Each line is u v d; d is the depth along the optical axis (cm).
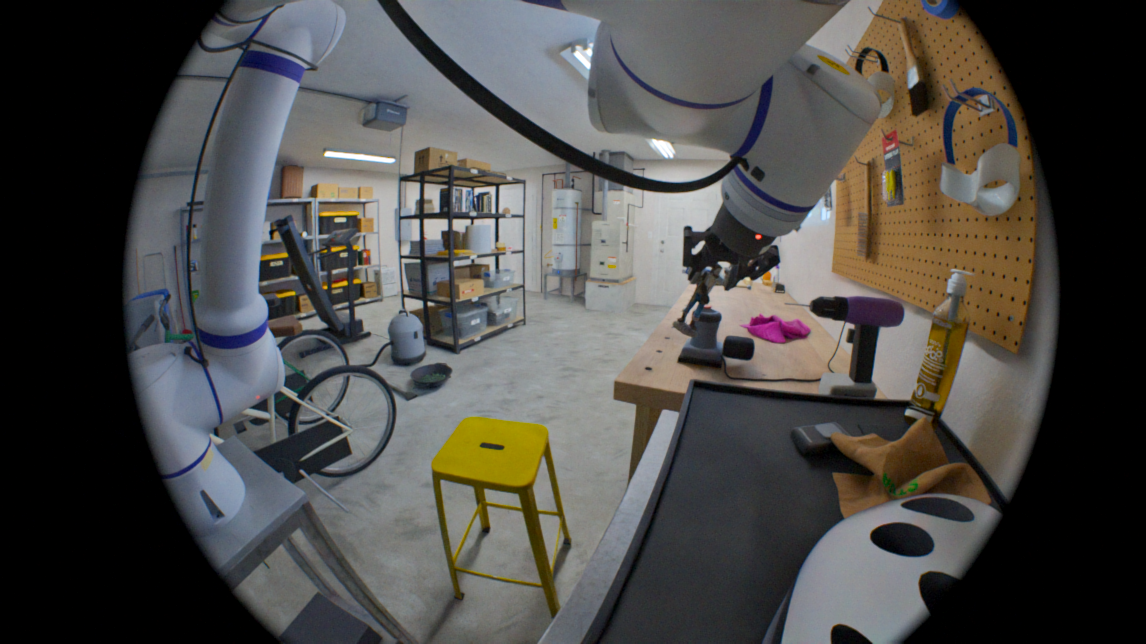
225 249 26.4
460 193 292.4
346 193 416.1
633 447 71.5
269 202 304.9
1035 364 11.5
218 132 20.5
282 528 27.0
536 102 265.4
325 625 33.1
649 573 18.6
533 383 249.4
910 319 45.6
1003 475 11.9
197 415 21.5
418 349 265.4
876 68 46.1
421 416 187.4
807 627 7.7
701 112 16.4
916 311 43.5
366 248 510.2
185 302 201.6
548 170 572.0
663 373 70.0
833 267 93.7
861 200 69.1
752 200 26.1
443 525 67.3
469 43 153.9
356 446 143.8
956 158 26.2
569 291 596.2
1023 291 14.1
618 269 469.1
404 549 88.1
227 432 109.2
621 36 12.4
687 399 45.0
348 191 418.7
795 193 22.9
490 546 99.4
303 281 276.5
